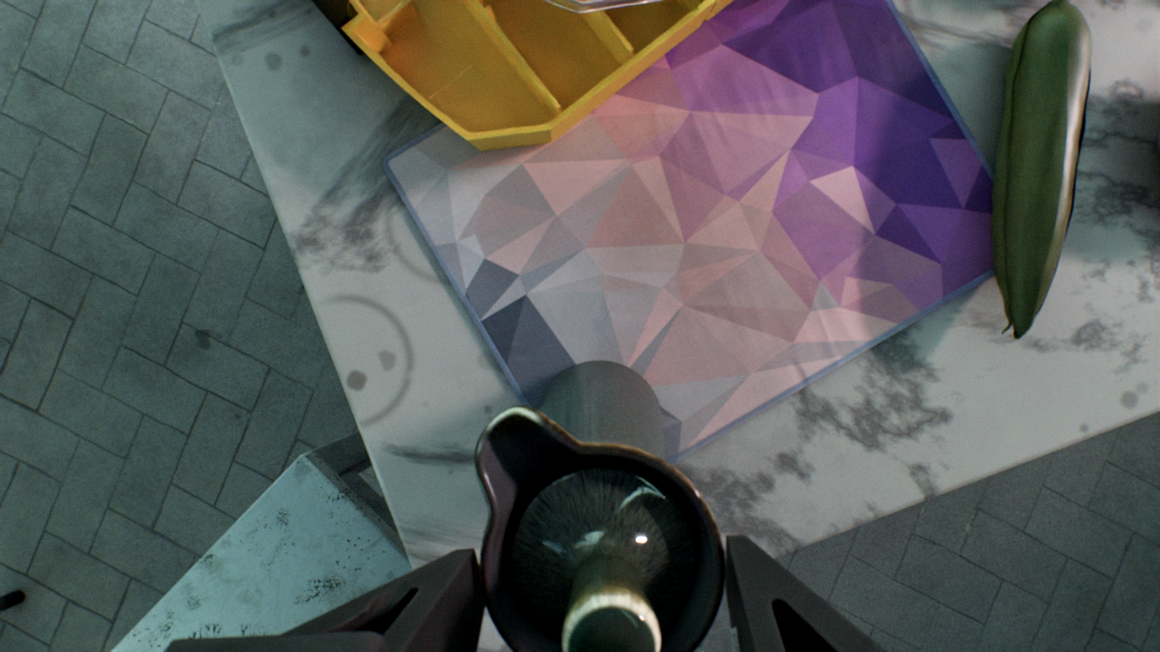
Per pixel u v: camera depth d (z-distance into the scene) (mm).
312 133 312
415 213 309
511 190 309
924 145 307
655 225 308
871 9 307
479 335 310
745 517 309
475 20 307
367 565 393
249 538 394
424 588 104
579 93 306
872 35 307
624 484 123
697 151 308
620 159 308
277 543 394
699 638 117
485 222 309
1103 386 307
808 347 307
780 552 309
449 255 309
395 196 311
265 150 312
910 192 307
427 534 310
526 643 120
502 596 122
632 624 91
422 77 307
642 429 188
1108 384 307
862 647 94
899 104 307
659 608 123
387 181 311
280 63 312
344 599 393
